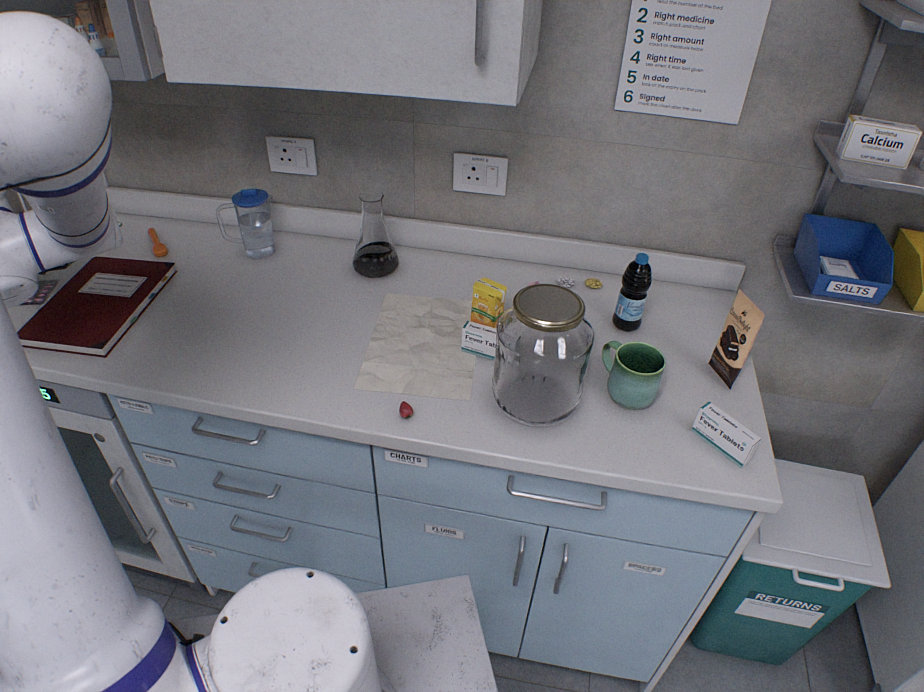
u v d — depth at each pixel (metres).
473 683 0.813
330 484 1.205
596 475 0.987
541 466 1.001
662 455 1.009
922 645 1.282
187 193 1.544
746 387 1.135
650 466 0.991
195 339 1.213
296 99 1.323
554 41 1.139
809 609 1.376
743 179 1.226
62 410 1.242
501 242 1.422
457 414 1.073
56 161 0.492
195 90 1.355
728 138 1.182
